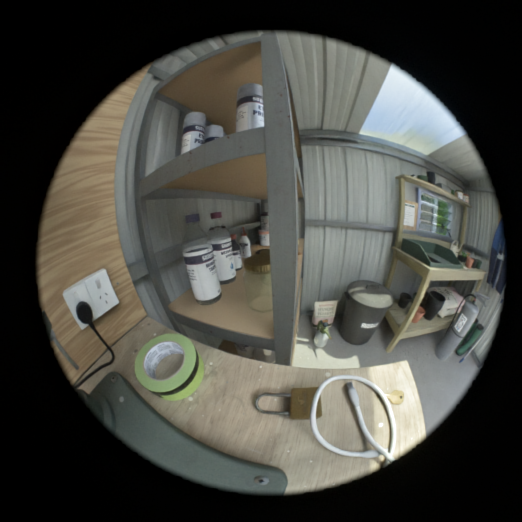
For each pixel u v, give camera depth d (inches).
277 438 2.91
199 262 12.40
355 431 2.43
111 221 6.53
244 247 28.23
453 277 17.77
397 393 3.36
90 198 3.88
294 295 7.98
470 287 18.40
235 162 9.28
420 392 12.65
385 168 31.81
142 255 12.21
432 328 24.56
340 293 53.30
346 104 16.44
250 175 13.84
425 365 19.83
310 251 50.31
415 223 33.55
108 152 3.74
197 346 8.35
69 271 2.76
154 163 10.64
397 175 30.98
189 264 12.29
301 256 28.64
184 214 18.41
